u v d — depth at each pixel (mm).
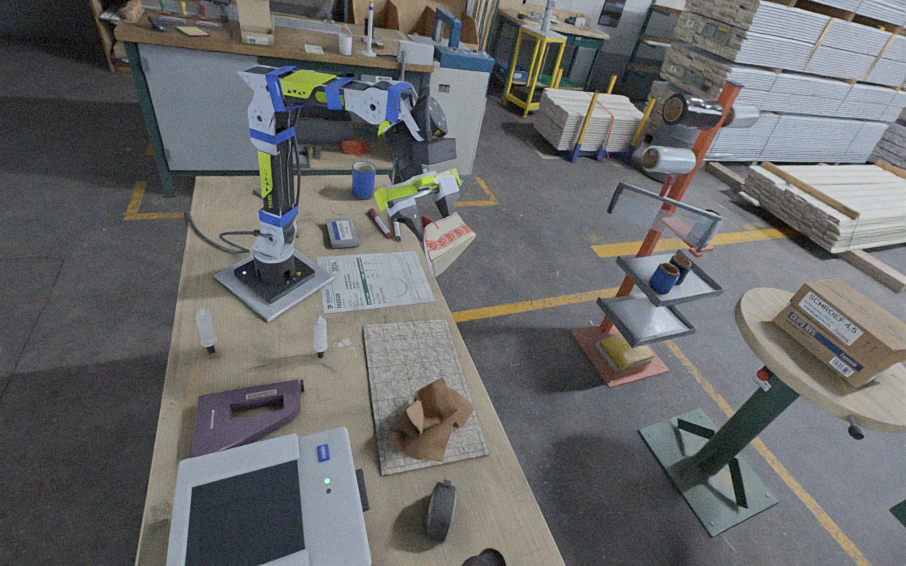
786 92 5125
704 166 5305
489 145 4378
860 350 1350
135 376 1774
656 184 4529
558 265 3011
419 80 3158
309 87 736
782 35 4522
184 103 2424
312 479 610
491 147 4350
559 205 3700
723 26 4520
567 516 1704
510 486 797
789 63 4791
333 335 977
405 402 880
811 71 5023
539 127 4671
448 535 713
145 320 1984
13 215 2313
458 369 971
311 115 3428
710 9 4655
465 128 3295
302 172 2949
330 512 583
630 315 2254
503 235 3155
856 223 3880
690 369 2491
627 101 4844
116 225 2412
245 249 1081
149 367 1815
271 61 2474
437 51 2938
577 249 3222
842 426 2401
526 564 704
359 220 1334
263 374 866
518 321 2496
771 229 4263
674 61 5122
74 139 2957
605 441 2003
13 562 1277
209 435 728
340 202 1387
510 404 2050
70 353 1794
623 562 1618
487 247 2997
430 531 685
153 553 618
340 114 3512
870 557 1848
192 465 581
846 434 2362
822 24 4662
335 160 3086
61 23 4047
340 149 3229
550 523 1670
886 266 3905
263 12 2481
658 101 5349
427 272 1213
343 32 2991
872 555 1857
